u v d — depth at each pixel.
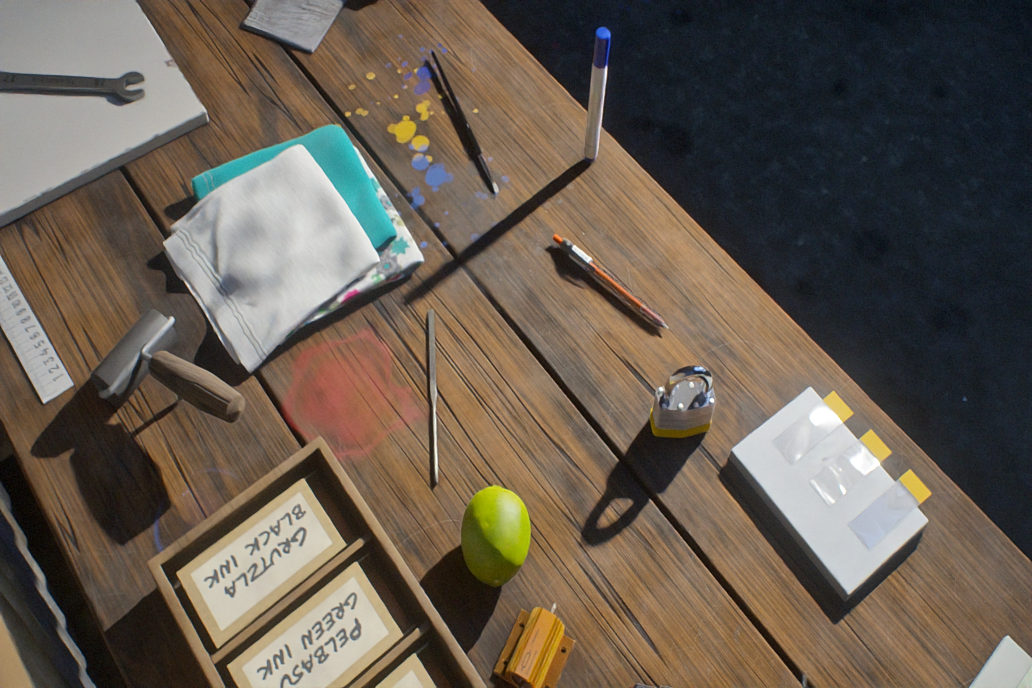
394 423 0.902
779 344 0.957
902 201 2.238
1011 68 2.468
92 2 1.152
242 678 0.758
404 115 1.097
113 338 0.940
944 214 2.222
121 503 0.856
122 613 0.808
